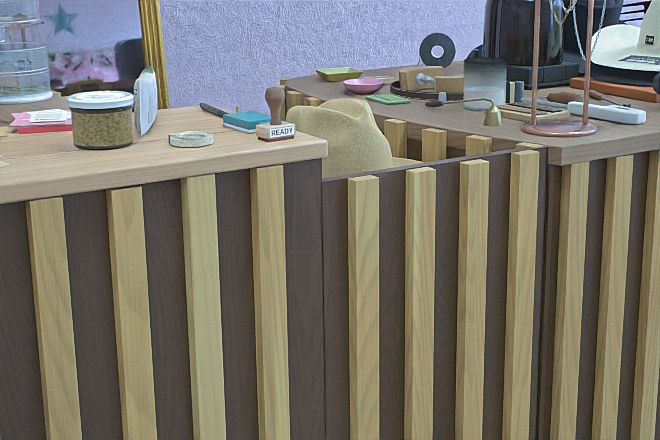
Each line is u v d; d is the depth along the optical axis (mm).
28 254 1274
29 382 1310
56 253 1270
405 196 1551
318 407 1552
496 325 1703
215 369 1421
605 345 1820
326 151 1437
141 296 1341
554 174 1698
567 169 1693
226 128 1522
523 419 1752
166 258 1371
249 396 1484
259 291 1436
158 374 1402
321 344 1530
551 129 1749
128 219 1309
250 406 1489
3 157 1353
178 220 1368
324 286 1511
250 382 1480
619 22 2641
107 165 1301
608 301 1798
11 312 1278
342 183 1489
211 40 3245
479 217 1607
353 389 1565
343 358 1556
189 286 1384
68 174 1259
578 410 1850
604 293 1803
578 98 1992
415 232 1549
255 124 1483
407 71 2187
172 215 1362
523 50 2216
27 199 1237
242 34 3295
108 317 1346
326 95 2178
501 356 1724
